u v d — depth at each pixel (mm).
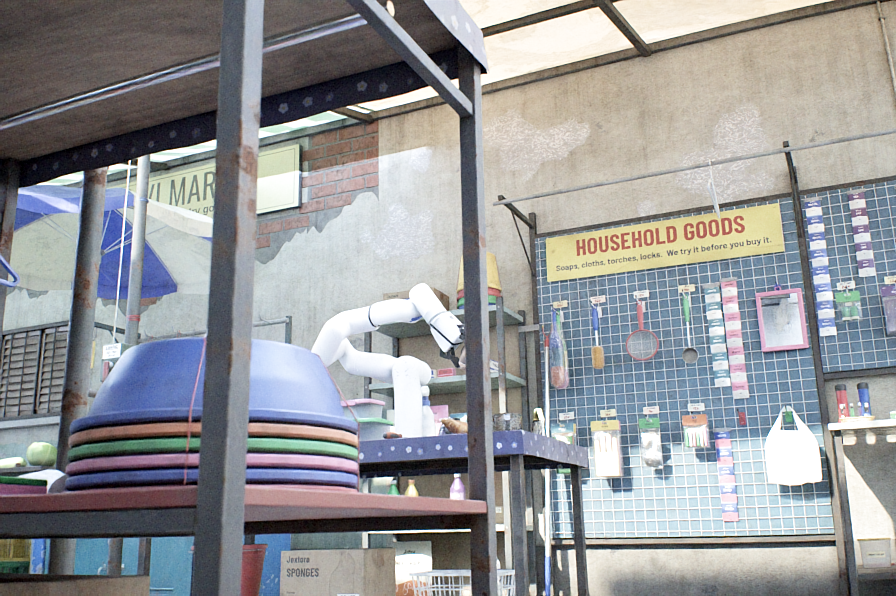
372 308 2963
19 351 6283
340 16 1135
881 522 3773
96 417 958
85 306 1741
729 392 4124
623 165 4660
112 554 3155
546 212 4789
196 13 1310
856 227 4041
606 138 4737
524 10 3868
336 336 3010
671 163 4549
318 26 1147
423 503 1017
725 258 4263
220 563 688
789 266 4138
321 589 2794
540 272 4668
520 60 4582
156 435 925
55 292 6290
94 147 1731
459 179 5074
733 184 4387
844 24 4327
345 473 1091
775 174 4310
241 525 715
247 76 803
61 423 1684
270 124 1554
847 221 4073
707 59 4595
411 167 5236
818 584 3825
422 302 2906
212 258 763
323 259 5359
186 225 4452
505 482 4162
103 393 1005
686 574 4068
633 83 4743
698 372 4205
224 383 726
